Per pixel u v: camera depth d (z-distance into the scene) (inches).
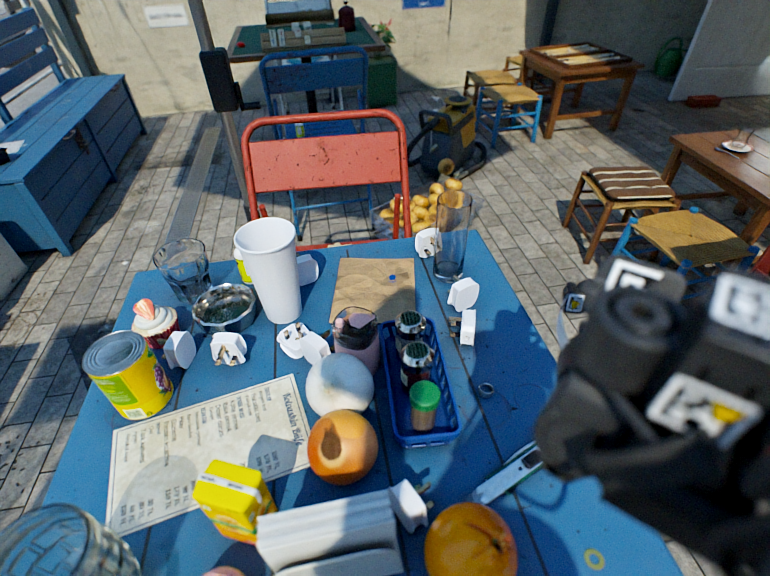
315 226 88.36
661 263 74.41
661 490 7.39
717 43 123.71
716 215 86.10
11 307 73.26
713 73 129.02
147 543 18.19
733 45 124.47
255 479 15.99
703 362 6.51
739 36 122.90
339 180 46.00
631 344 7.36
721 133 74.33
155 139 126.62
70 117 93.98
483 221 87.47
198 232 88.42
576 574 16.77
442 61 145.39
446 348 25.63
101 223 92.57
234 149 58.38
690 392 6.94
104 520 18.96
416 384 20.31
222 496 15.51
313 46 82.57
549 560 17.16
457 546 14.97
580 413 9.06
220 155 116.27
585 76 106.98
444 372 22.65
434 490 19.44
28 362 63.89
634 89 143.97
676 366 7.04
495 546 15.01
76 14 121.02
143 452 21.27
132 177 108.52
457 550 14.90
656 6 144.37
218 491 15.64
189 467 20.60
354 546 15.06
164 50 130.28
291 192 79.86
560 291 71.14
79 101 102.17
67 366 63.04
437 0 132.88
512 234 83.73
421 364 20.94
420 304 28.52
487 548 14.68
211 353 26.02
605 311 7.87
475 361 24.83
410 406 22.64
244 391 23.79
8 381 61.35
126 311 29.07
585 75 106.80
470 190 97.03
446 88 151.35
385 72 133.04
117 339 21.71
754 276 7.10
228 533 17.77
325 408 20.57
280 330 27.24
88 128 97.34
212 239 86.31
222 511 15.71
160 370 22.69
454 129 92.68
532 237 82.76
